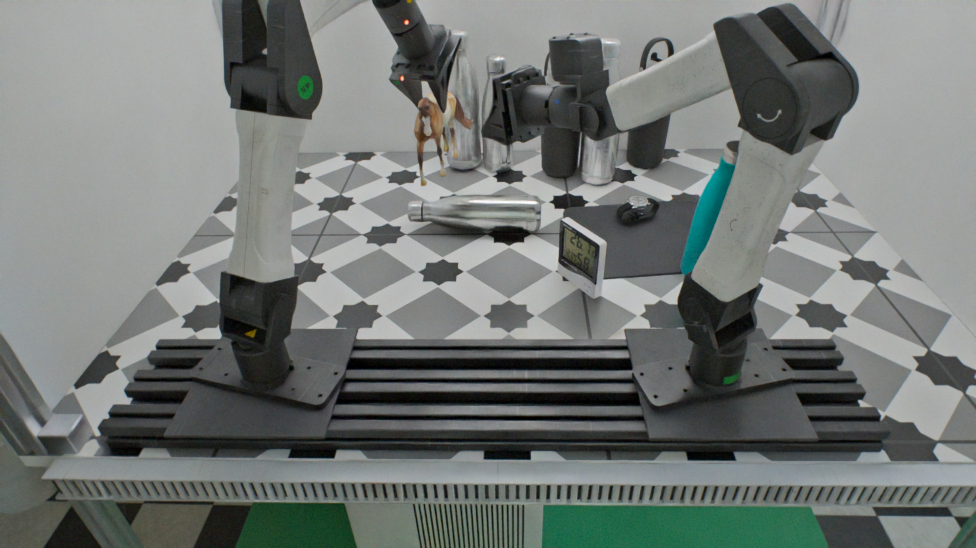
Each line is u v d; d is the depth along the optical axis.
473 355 0.836
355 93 1.411
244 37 0.662
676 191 1.295
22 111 0.772
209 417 0.746
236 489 0.740
